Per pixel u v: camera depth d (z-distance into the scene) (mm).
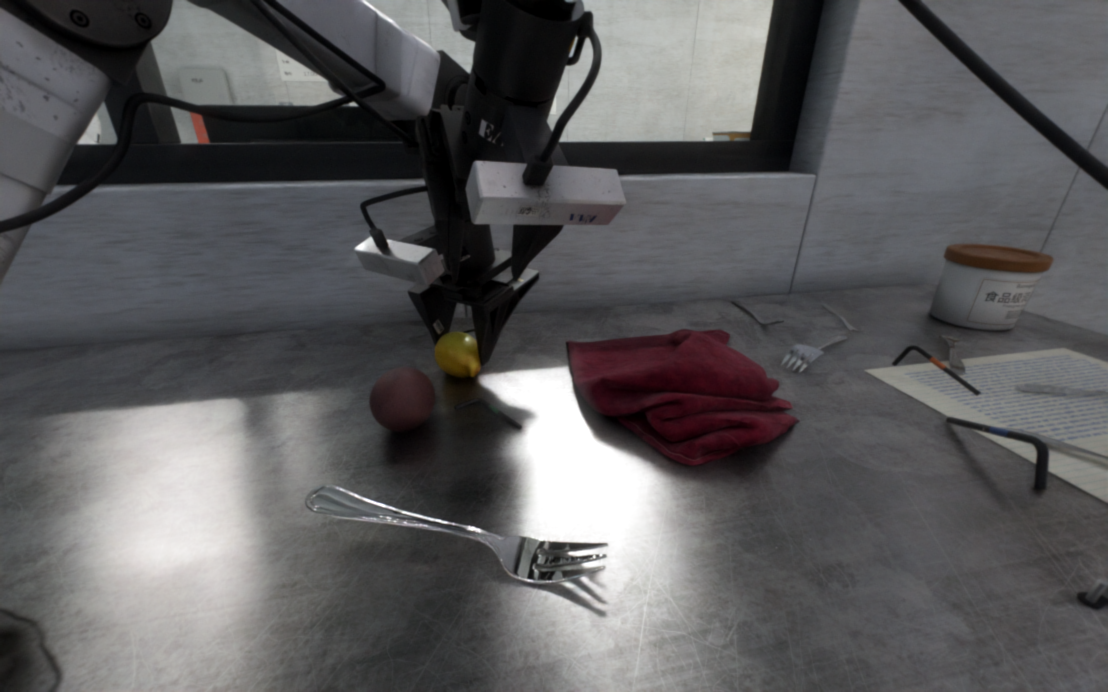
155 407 484
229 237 623
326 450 416
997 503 353
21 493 367
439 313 549
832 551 313
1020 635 260
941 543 319
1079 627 264
